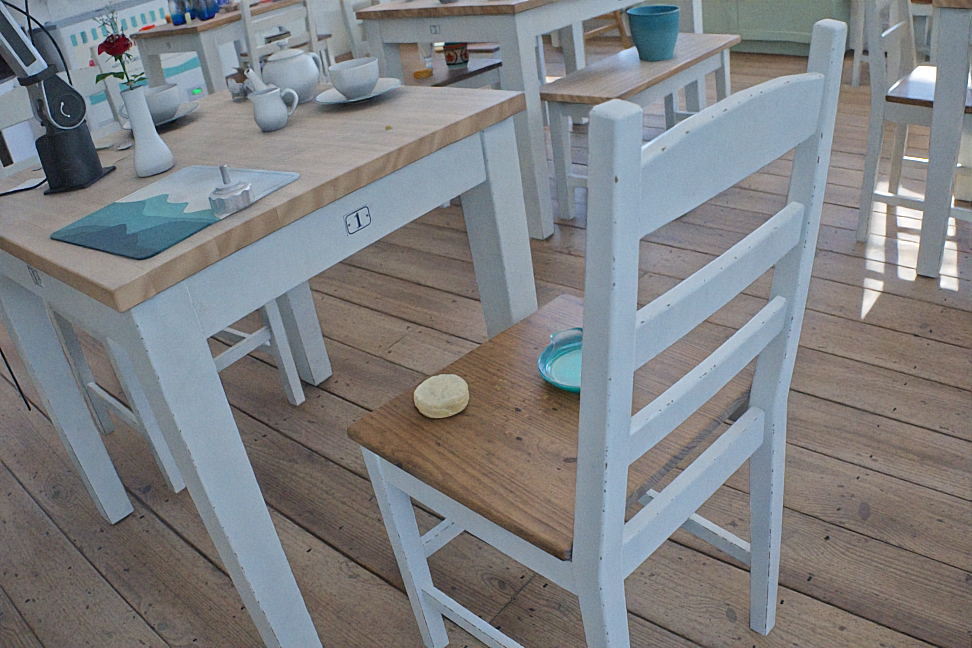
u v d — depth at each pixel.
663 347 0.672
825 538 1.300
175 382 0.863
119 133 1.445
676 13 2.460
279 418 1.863
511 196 1.252
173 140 1.294
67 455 1.844
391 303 2.291
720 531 1.150
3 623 1.368
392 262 2.536
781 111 0.661
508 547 0.872
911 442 1.466
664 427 0.741
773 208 2.503
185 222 0.891
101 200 1.052
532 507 0.838
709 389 0.780
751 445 0.955
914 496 1.344
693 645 1.164
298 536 1.503
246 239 0.874
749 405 0.970
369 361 2.031
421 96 1.257
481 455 0.925
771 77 3.939
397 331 2.145
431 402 0.992
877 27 1.893
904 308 1.883
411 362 2.000
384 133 1.091
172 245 0.836
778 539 1.068
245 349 1.743
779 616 1.180
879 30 1.898
